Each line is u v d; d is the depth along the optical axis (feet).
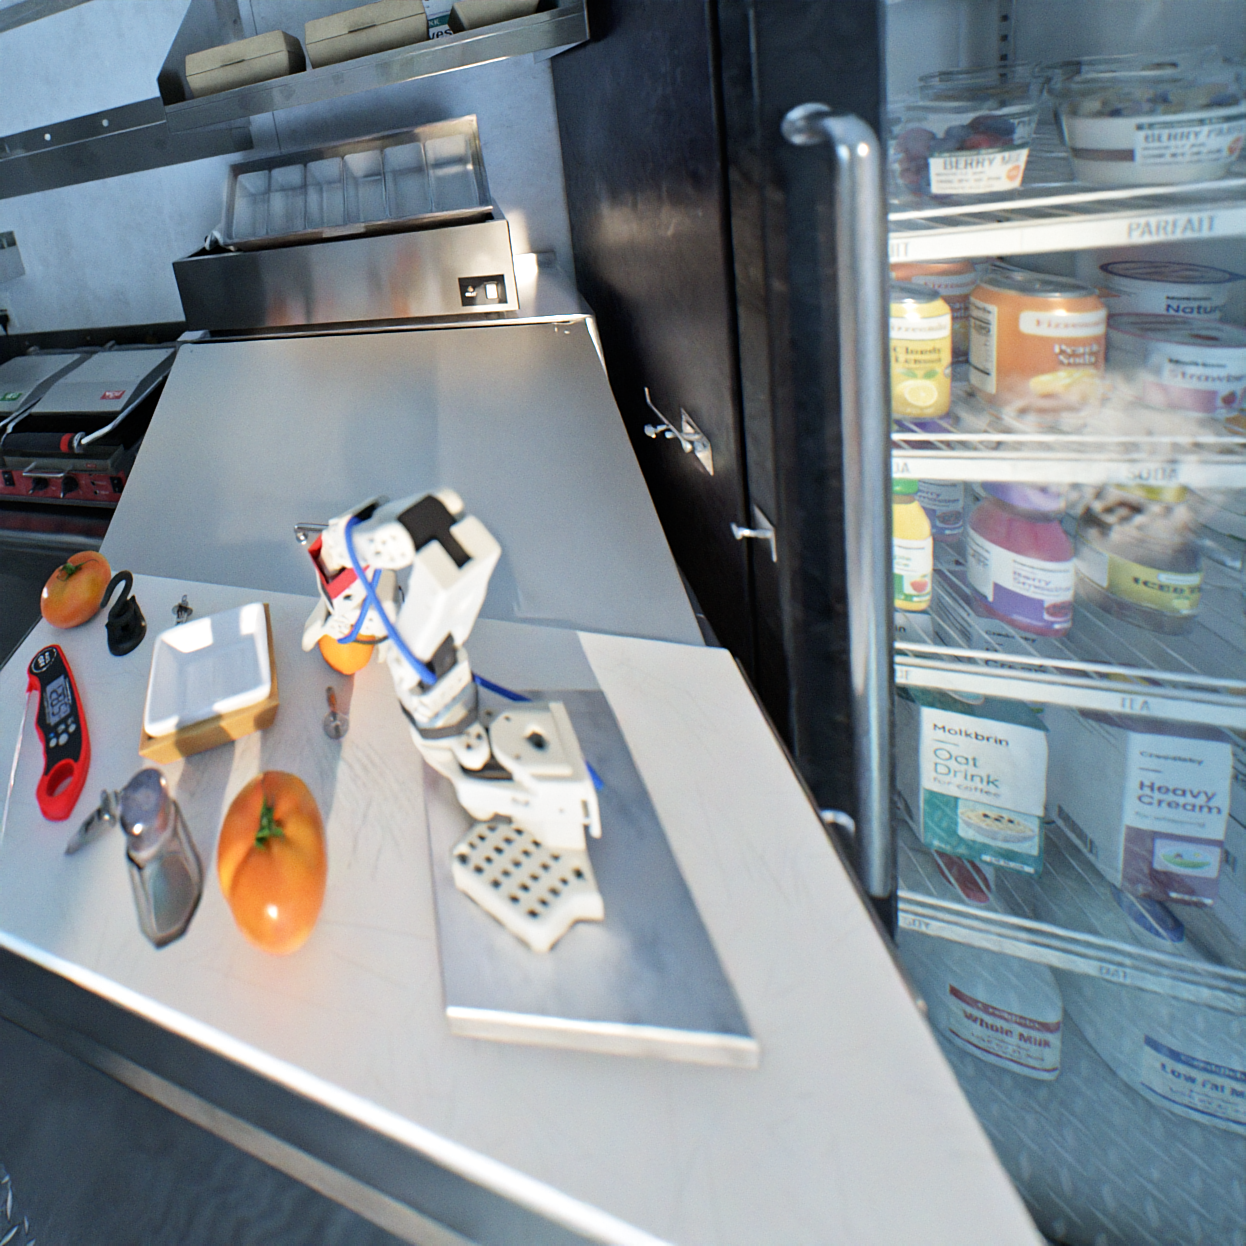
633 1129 0.788
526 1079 0.845
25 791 1.395
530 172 3.154
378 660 1.505
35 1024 1.258
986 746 1.599
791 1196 0.720
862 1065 0.801
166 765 1.389
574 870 0.989
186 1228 1.238
